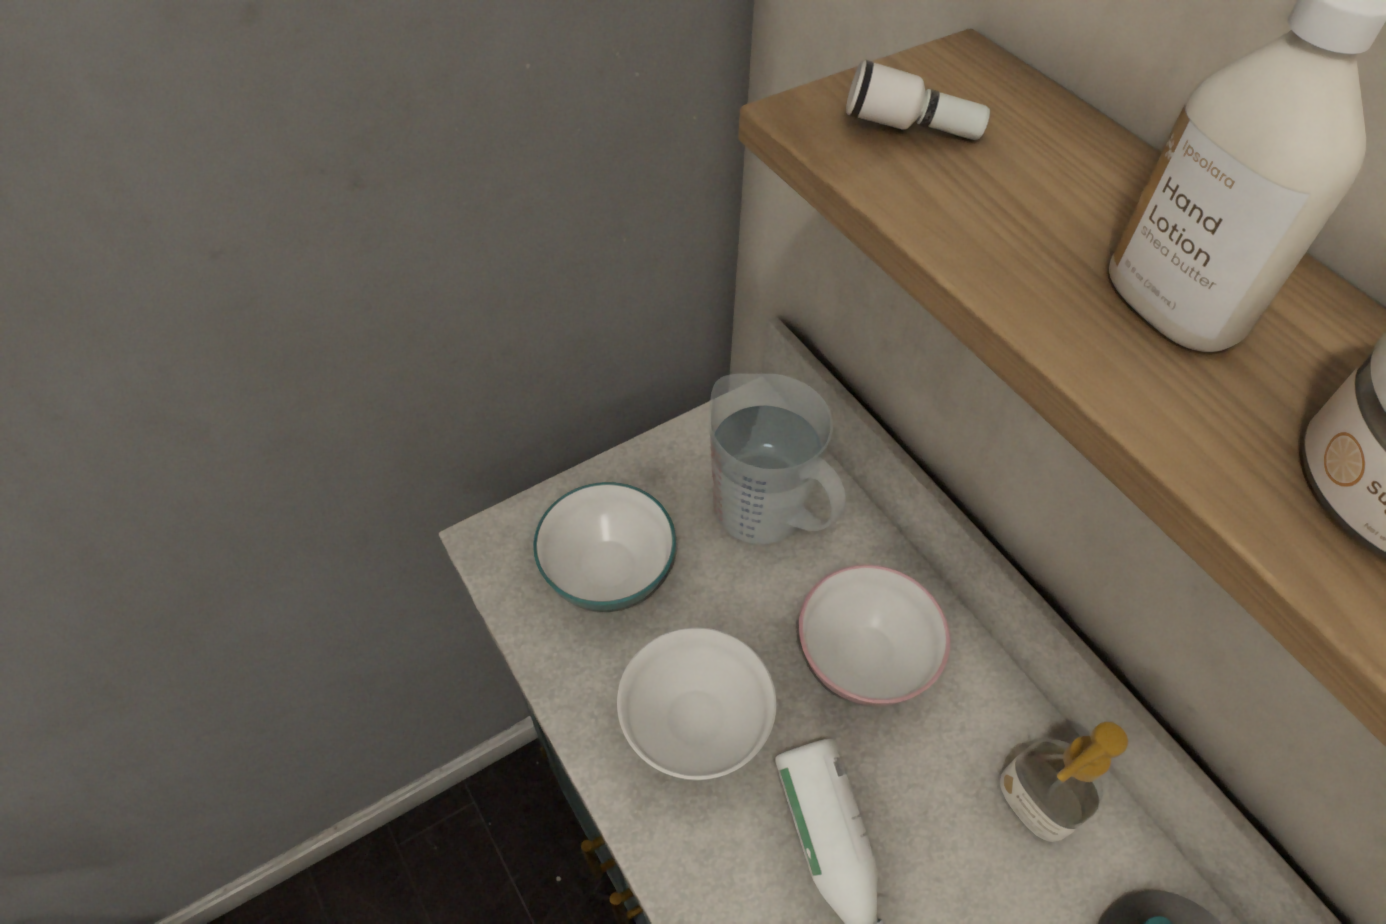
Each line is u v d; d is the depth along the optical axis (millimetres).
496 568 895
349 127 669
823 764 692
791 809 698
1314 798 617
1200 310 395
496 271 851
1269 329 424
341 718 1280
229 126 618
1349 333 423
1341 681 332
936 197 479
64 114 553
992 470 789
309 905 1517
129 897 1312
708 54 804
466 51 677
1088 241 460
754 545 912
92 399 707
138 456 771
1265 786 655
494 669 1432
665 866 731
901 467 865
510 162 772
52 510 759
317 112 647
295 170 669
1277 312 431
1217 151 354
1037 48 554
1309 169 330
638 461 973
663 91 806
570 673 830
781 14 763
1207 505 363
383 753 1429
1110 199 481
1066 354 412
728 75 834
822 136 511
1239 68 343
